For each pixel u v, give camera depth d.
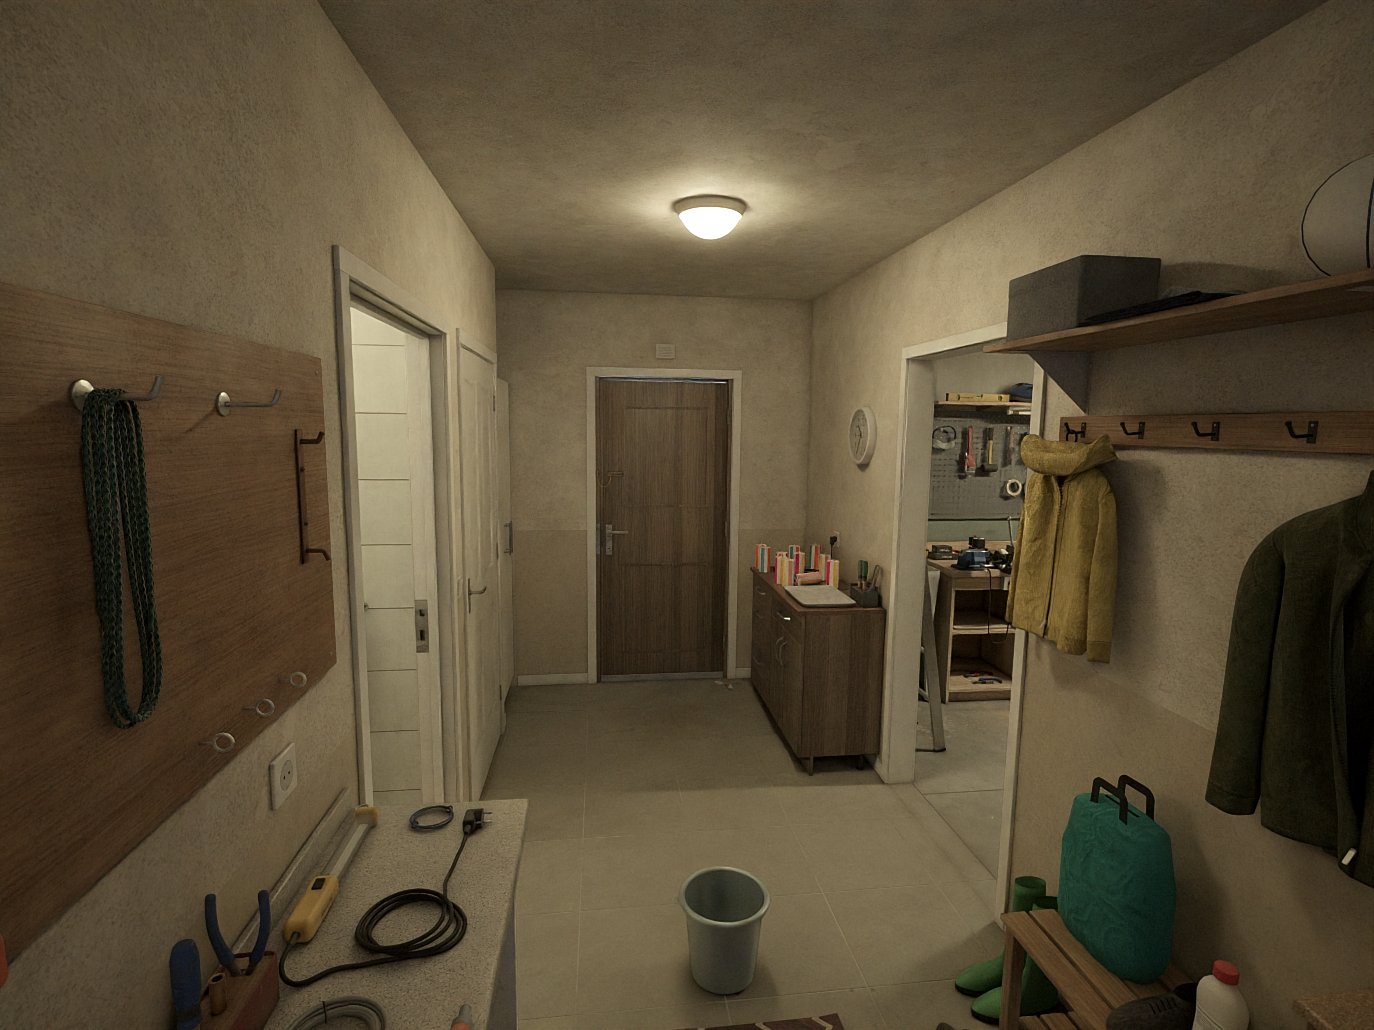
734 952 2.117
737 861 2.820
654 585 4.728
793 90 1.745
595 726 4.067
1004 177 2.327
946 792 3.378
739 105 1.830
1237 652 1.447
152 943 0.874
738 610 4.826
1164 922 1.620
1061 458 1.950
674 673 4.818
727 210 2.594
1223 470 1.589
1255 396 1.511
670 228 2.976
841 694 3.488
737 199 2.586
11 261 0.668
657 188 2.477
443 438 2.545
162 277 0.899
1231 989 1.412
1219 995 1.418
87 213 0.768
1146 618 1.815
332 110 1.476
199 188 0.983
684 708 4.343
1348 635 1.300
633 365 4.530
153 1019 0.876
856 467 3.860
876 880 2.712
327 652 1.400
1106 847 1.692
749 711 4.309
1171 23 1.439
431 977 1.067
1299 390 1.416
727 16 1.434
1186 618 1.691
